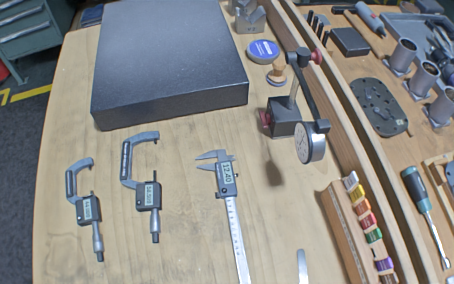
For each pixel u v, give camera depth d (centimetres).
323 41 66.4
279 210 46.6
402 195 44.1
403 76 68.8
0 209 136.9
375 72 69.2
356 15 83.4
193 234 44.7
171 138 54.1
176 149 52.9
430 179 52.2
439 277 42.2
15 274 118.2
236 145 53.2
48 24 154.9
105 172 50.5
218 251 43.3
